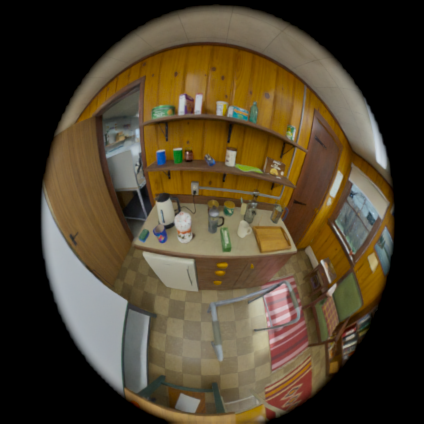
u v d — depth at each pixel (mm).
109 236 950
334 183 878
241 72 390
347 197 785
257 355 652
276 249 737
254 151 798
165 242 711
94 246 635
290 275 1481
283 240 839
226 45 206
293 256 1776
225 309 1129
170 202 750
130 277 1129
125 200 2012
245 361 611
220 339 354
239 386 332
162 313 949
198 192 1017
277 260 841
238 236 840
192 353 668
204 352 700
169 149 758
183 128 669
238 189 1018
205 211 1009
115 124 1227
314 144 658
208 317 1035
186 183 961
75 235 301
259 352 679
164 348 625
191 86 463
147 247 649
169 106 441
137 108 1376
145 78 305
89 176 483
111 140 1311
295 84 340
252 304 1181
